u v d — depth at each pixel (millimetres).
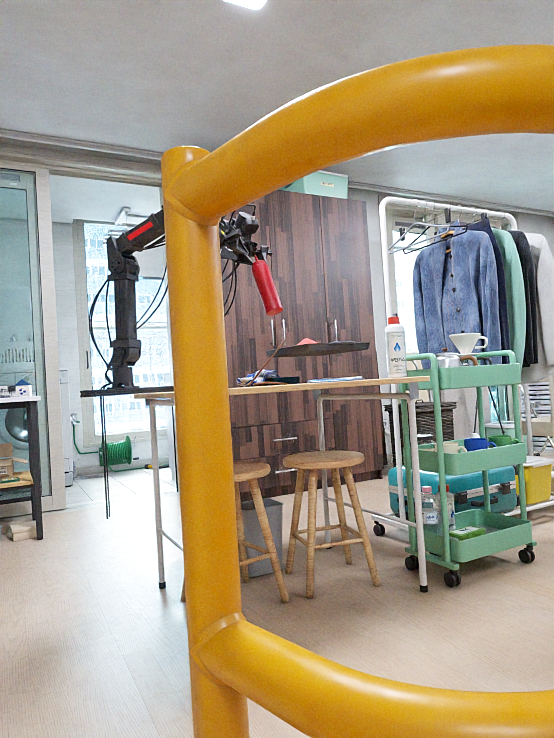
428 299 2600
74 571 2189
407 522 1822
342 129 544
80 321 4901
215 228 770
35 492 2708
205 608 728
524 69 496
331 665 601
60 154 3398
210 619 727
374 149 561
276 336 3410
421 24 2419
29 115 2987
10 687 1333
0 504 3077
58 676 1372
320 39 2482
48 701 1261
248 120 3201
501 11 2363
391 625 1541
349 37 2480
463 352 2042
